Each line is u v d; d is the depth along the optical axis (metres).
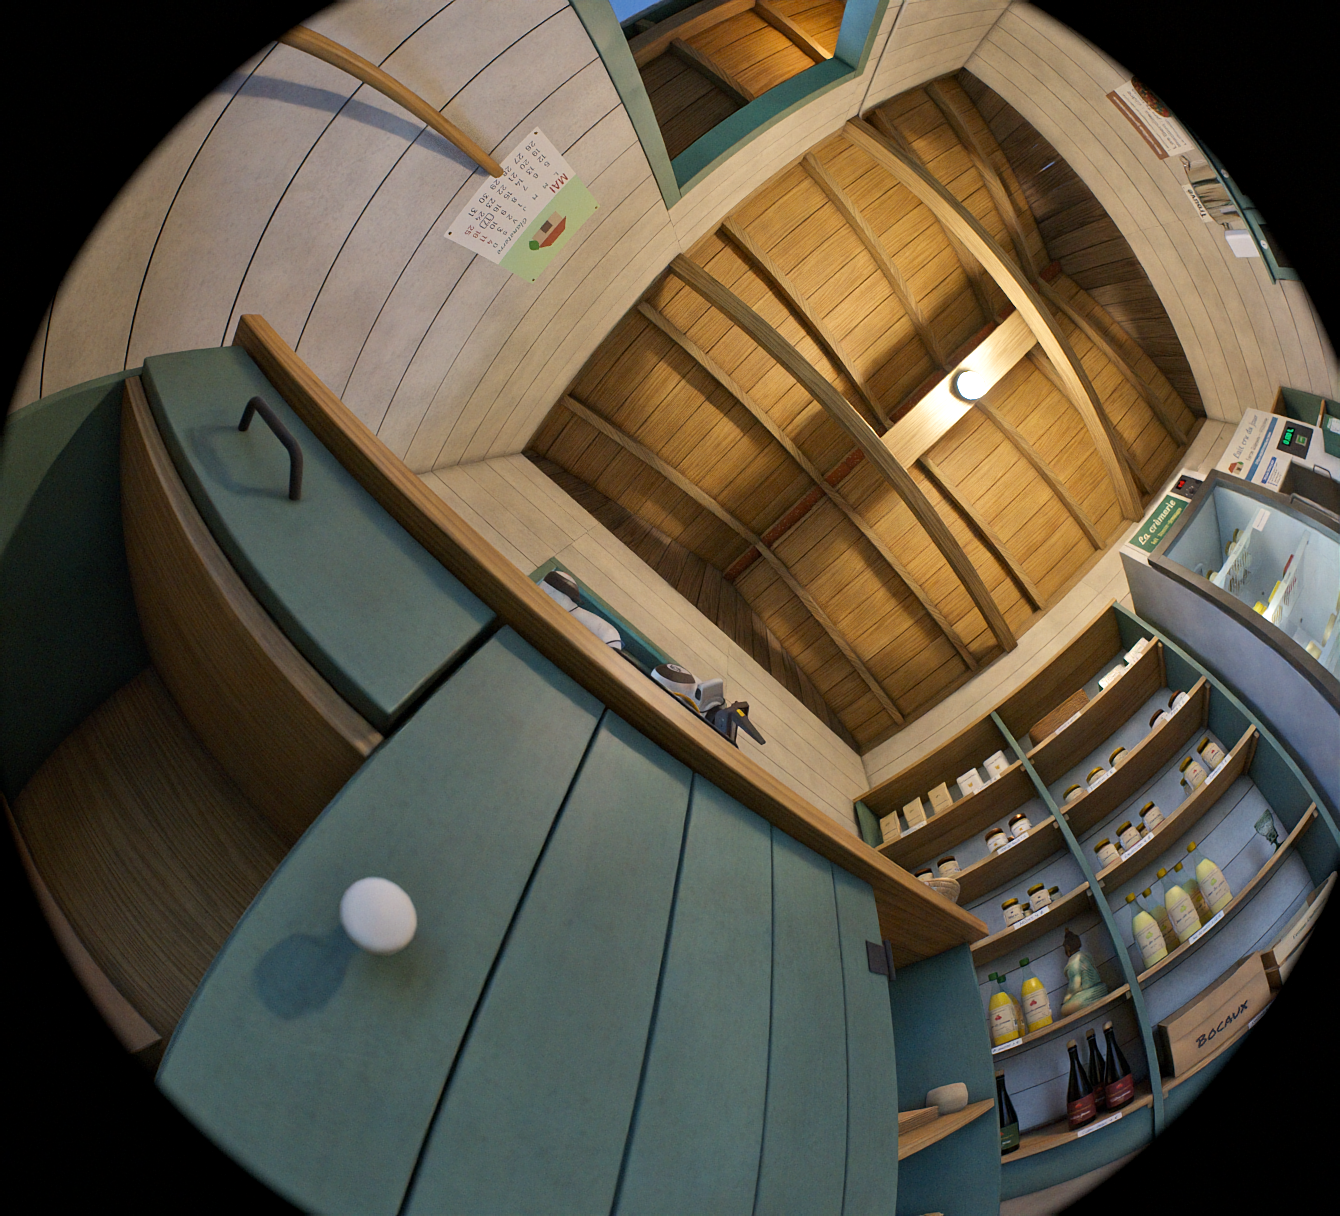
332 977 0.088
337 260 0.356
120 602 0.196
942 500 2.155
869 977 0.304
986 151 0.908
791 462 2.370
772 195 1.263
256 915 0.080
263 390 0.231
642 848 0.267
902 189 1.211
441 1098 0.076
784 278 1.518
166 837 0.202
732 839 0.336
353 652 0.203
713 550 2.723
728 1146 0.109
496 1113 0.082
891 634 2.388
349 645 0.203
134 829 0.156
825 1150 0.118
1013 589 1.997
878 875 0.435
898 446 1.697
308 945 0.090
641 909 0.229
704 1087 0.144
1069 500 1.690
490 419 1.341
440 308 0.687
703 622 2.047
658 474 2.255
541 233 0.711
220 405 0.181
